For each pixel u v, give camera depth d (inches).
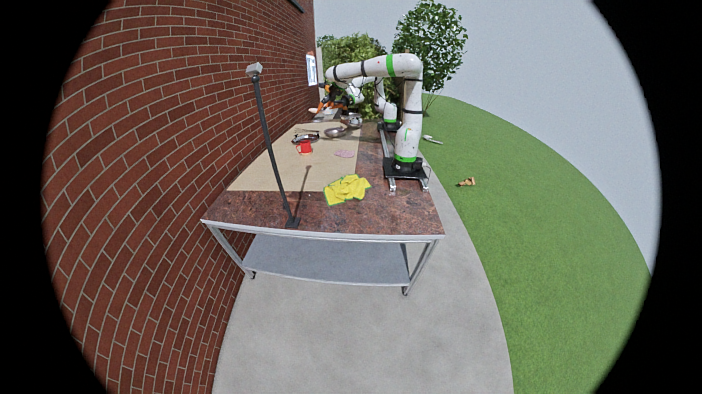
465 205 75.95
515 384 14.67
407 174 38.73
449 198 77.72
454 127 185.53
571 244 43.50
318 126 77.27
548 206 68.97
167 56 14.47
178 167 26.09
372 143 57.43
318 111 45.07
